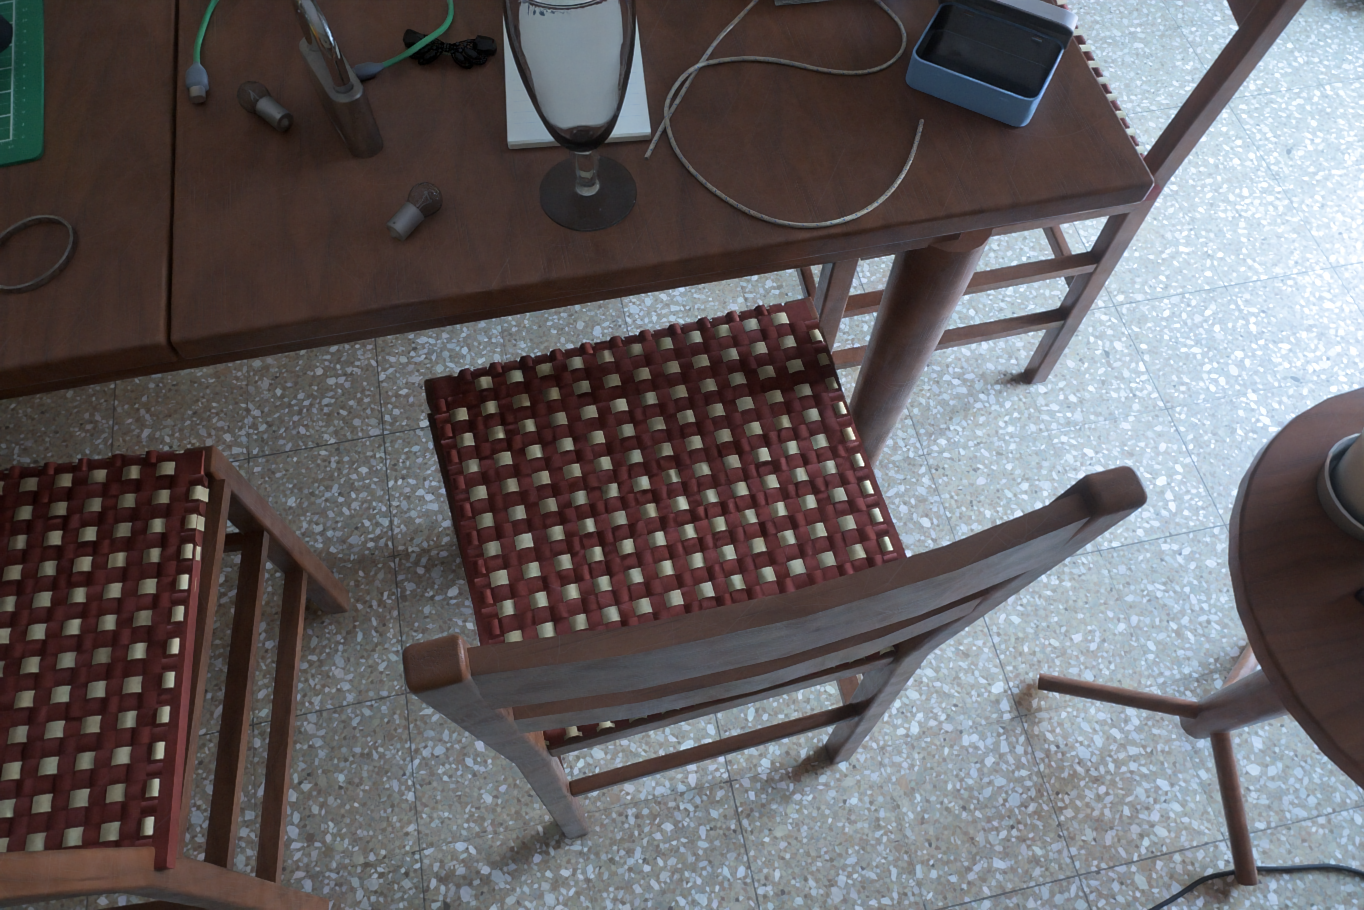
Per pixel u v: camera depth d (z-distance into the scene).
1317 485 0.828
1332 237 1.665
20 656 0.842
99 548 0.887
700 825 1.220
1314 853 1.217
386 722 1.271
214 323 0.632
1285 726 1.288
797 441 0.950
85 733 0.815
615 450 0.941
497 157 0.701
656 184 0.692
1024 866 1.204
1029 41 0.741
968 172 0.702
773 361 0.991
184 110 0.717
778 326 1.012
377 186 0.687
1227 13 1.918
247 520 1.034
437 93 0.729
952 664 1.318
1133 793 1.246
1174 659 1.326
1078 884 1.196
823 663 0.651
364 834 1.208
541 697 0.512
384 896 1.177
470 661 0.457
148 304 0.638
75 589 0.869
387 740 1.260
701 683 0.619
